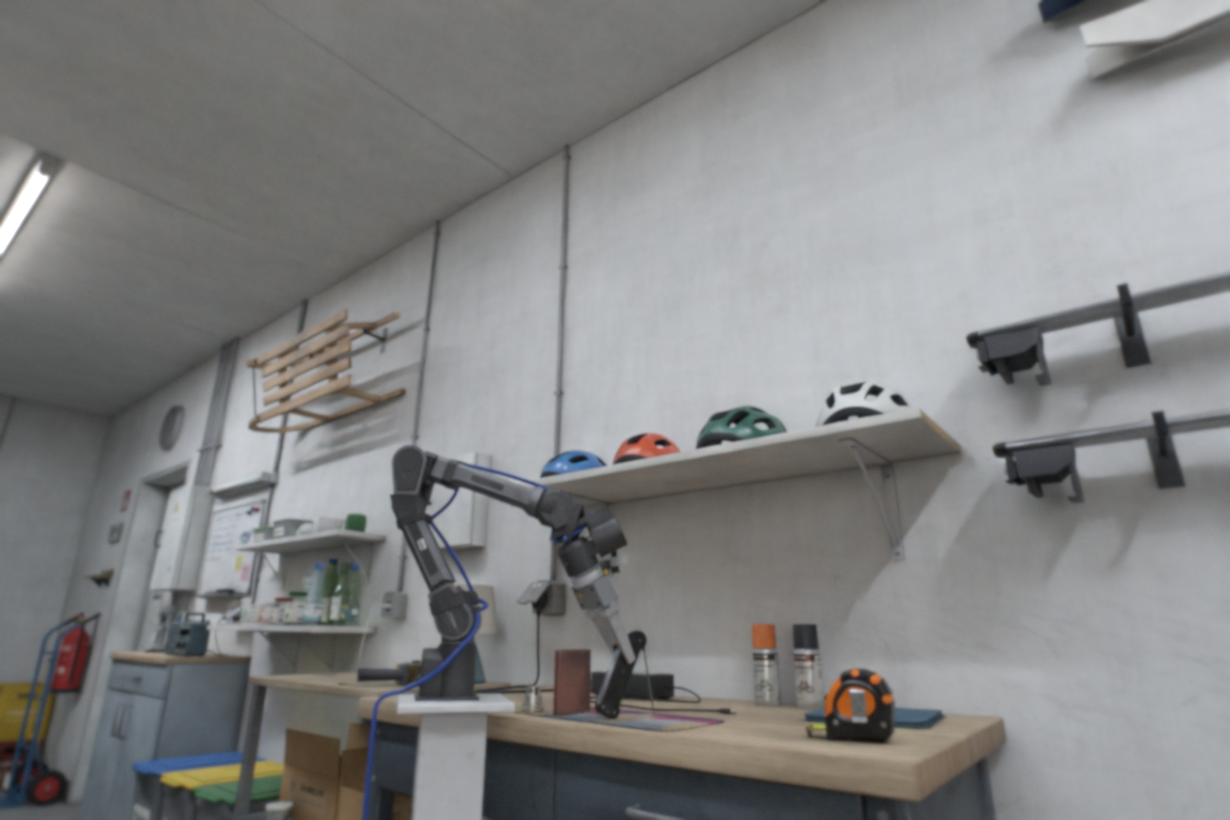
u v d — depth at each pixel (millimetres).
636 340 1939
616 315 2017
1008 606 1192
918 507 1333
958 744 895
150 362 4341
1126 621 1081
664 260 1950
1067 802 1068
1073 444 1099
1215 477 1055
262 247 3022
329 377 2578
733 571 1556
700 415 1729
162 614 3597
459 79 2092
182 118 2250
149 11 1853
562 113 2231
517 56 2007
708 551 1611
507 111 2223
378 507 2572
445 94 2152
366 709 1397
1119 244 1225
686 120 2043
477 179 2563
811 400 1542
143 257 3104
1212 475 1058
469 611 1084
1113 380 1177
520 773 1112
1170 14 1187
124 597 4307
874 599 1341
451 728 1019
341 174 2534
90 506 5219
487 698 1092
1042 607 1159
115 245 3005
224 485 3415
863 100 1659
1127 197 1235
